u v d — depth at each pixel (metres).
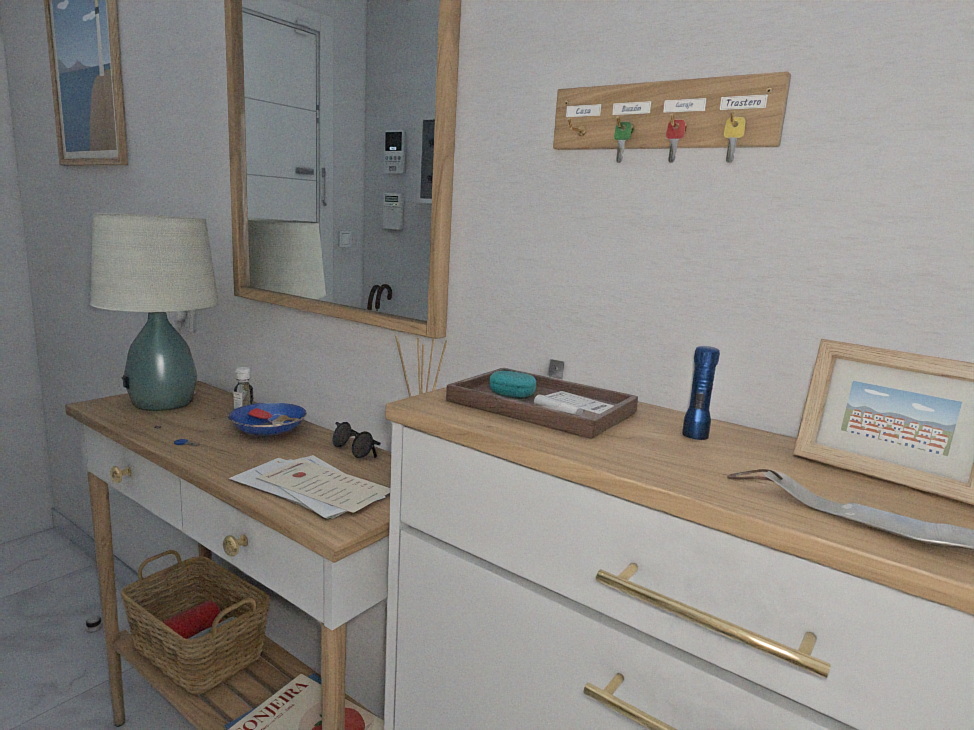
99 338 1.946
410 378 1.159
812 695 0.542
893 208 0.679
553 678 0.712
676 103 0.783
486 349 1.042
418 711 0.865
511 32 0.925
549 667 0.713
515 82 0.934
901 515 0.545
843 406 0.671
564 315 0.944
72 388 2.136
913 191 0.666
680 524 0.592
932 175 0.655
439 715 0.840
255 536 1.005
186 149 1.493
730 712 0.590
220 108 1.386
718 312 0.807
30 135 2.028
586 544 0.658
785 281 0.754
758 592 0.557
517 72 0.929
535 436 0.712
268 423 1.299
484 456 0.724
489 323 1.030
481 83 0.970
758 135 0.733
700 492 0.588
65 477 2.304
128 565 2.077
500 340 1.022
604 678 0.670
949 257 0.657
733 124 0.723
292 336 1.354
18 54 1.989
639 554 0.622
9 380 2.233
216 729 1.261
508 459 0.694
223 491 1.008
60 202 1.967
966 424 0.602
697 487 0.599
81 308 1.993
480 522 0.743
